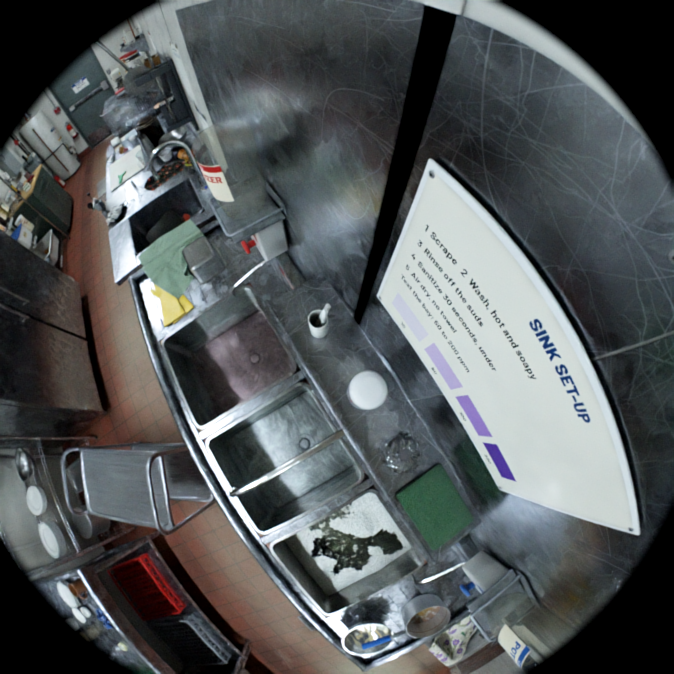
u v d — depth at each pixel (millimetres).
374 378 401
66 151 2254
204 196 1136
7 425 799
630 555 73
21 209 1430
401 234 209
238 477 925
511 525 284
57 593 560
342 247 359
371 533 897
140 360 1831
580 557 140
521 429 182
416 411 457
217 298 998
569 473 137
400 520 786
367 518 911
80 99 1879
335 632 651
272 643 1230
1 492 664
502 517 304
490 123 85
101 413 1638
